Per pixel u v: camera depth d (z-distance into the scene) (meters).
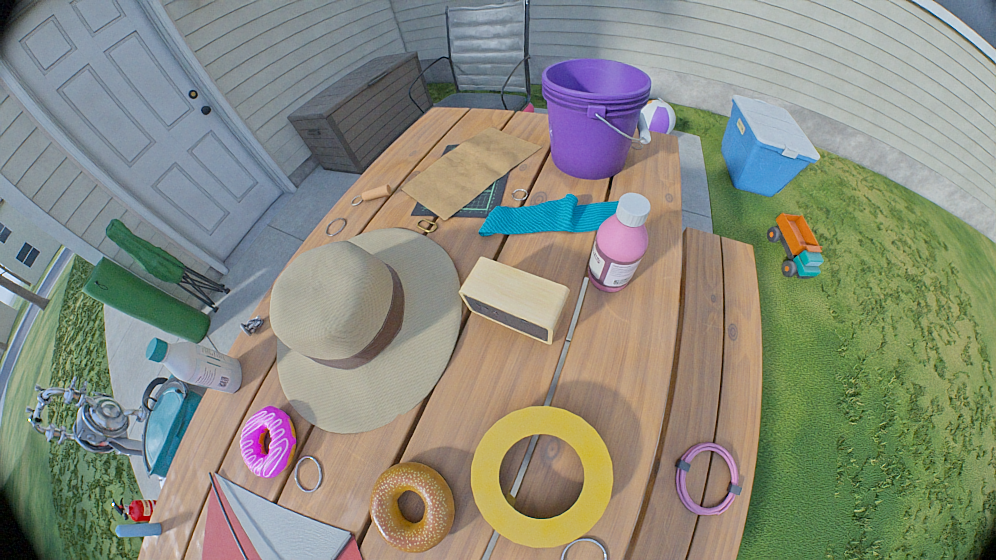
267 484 0.253
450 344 0.347
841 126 1.377
